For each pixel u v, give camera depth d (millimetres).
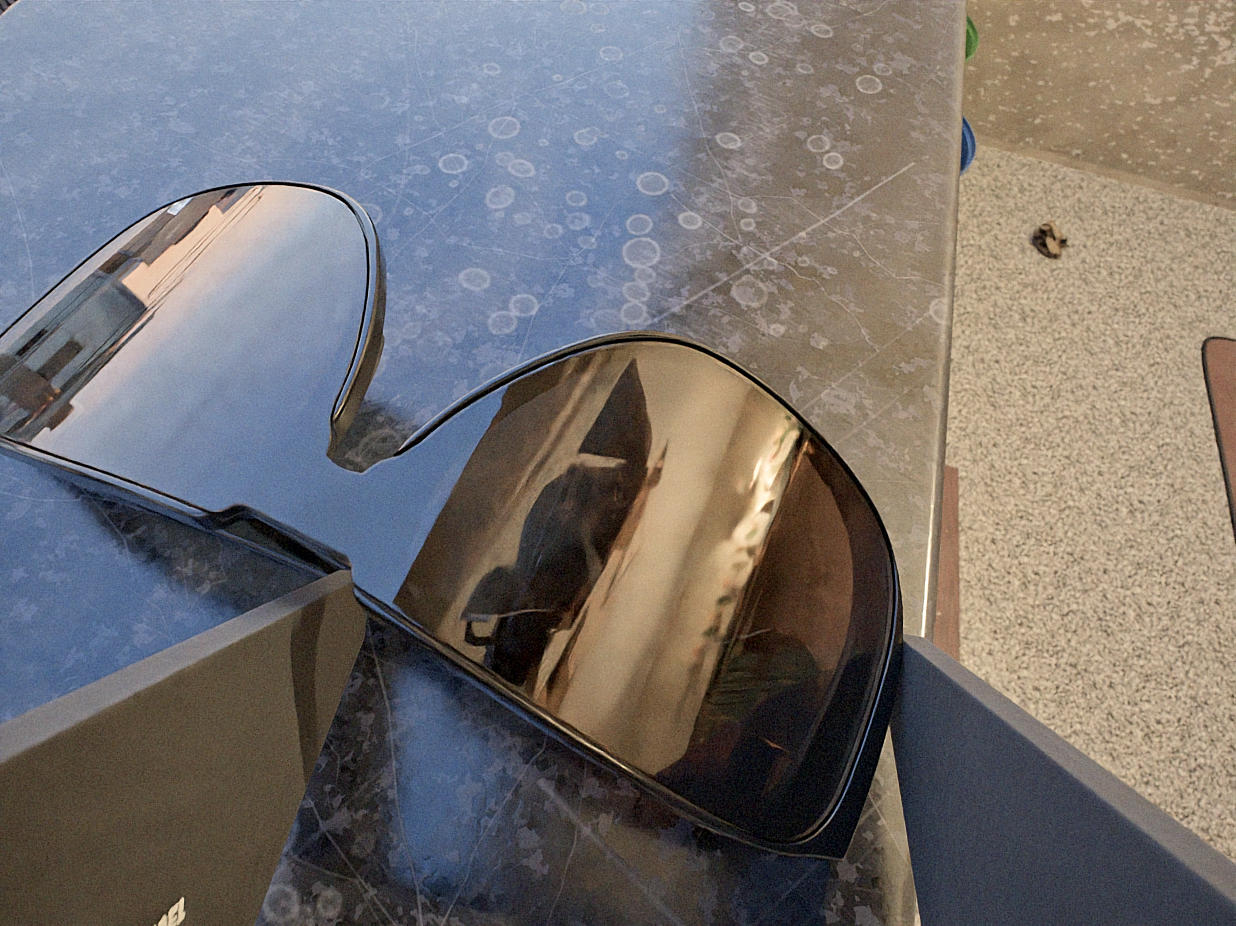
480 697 114
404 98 178
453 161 169
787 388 147
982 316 1370
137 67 176
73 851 53
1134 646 1088
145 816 61
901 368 151
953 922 81
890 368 151
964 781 82
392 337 144
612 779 110
